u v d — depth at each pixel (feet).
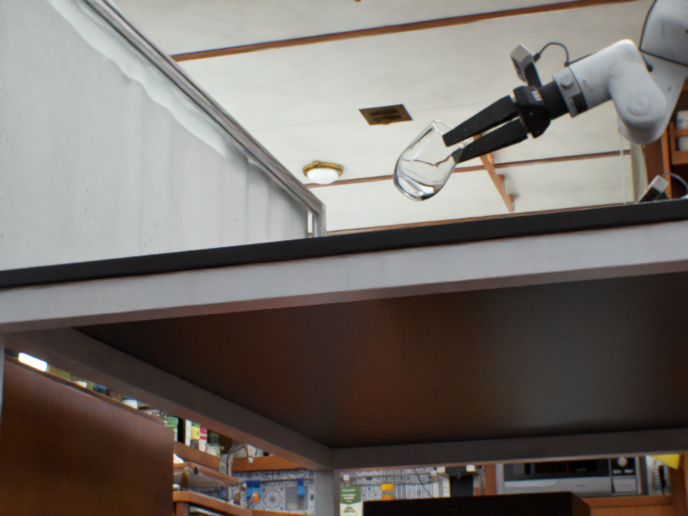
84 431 7.980
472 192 18.238
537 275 5.684
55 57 7.747
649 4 13.145
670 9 7.087
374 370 8.237
